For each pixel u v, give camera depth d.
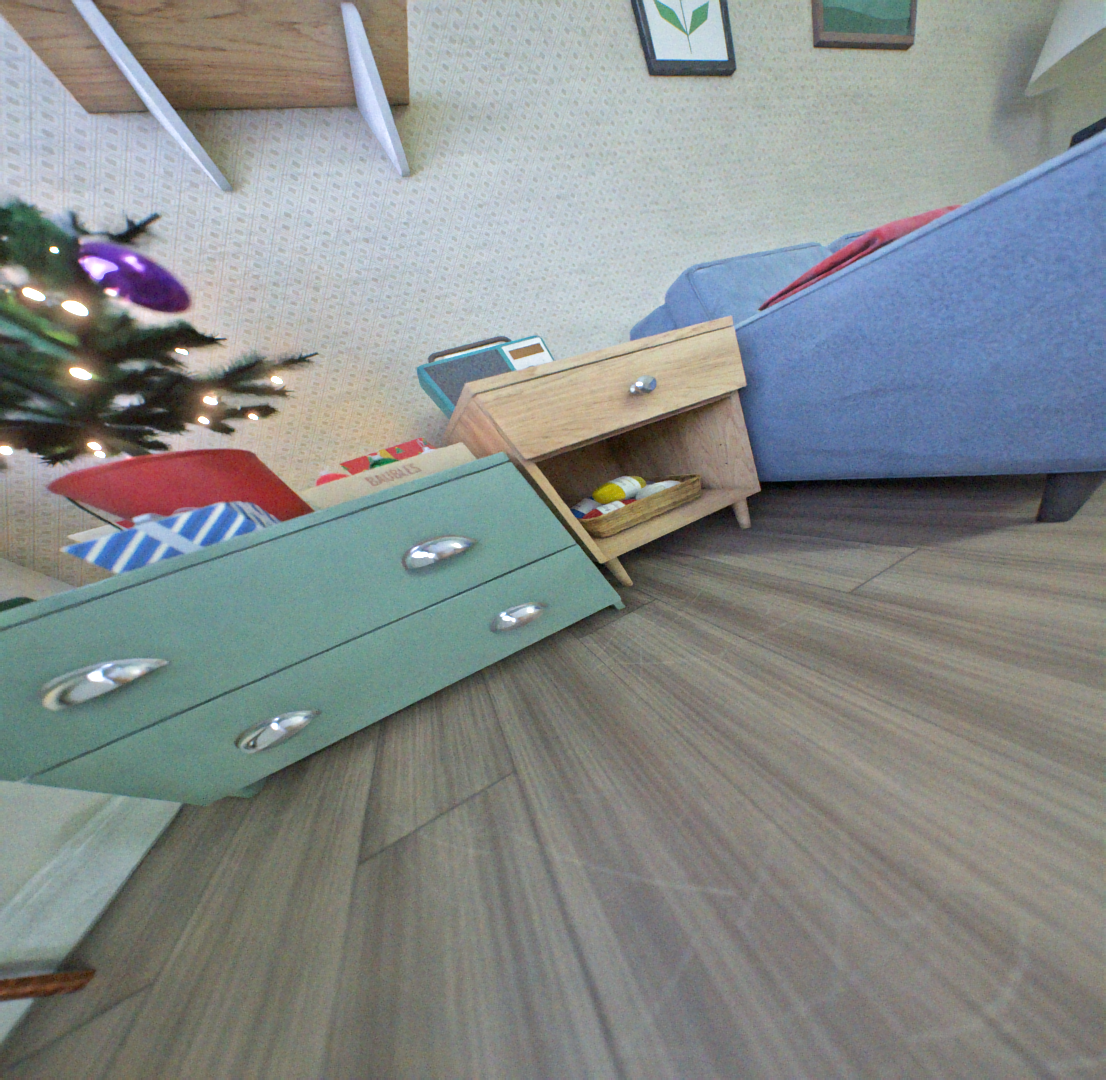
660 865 0.241
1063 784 0.216
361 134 0.531
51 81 0.412
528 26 0.557
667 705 0.370
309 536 0.323
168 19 0.377
